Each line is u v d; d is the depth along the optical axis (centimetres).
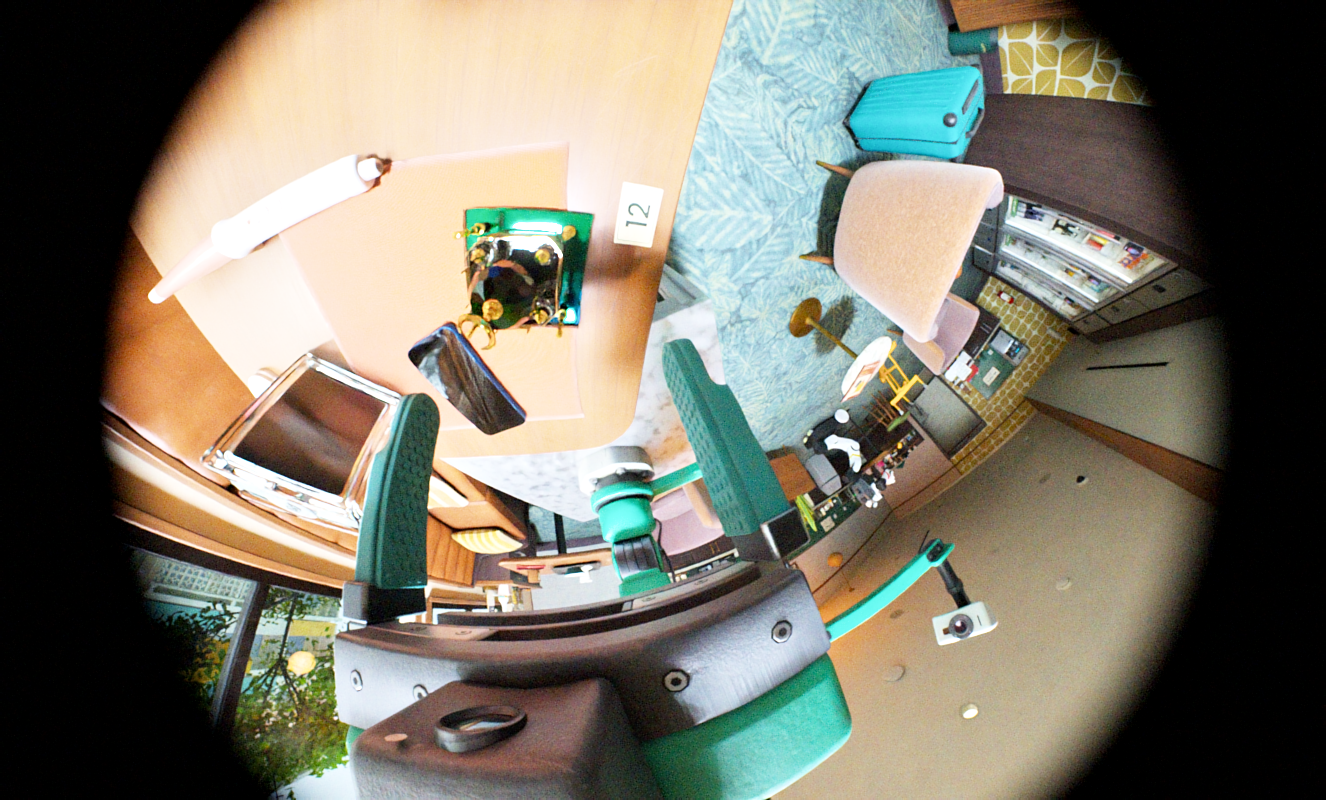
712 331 34.1
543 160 9.8
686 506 174.7
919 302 46.1
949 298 110.0
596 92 7.4
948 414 484.6
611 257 16.9
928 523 257.7
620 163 11.8
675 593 5.0
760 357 145.2
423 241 9.6
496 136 7.3
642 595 5.6
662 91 8.2
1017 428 163.8
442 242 10.5
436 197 8.1
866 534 385.8
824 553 348.8
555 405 25.7
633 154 11.5
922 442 387.0
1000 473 147.9
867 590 220.0
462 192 8.9
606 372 25.1
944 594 90.7
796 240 92.0
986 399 233.2
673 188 14.1
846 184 71.5
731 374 147.7
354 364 11.3
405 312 12.0
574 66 5.5
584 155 10.6
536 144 8.8
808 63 28.1
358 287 8.2
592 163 11.2
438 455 24.0
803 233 89.7
